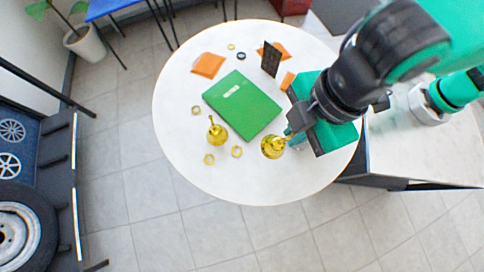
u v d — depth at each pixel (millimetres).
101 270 768
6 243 456
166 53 1272
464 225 790
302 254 803
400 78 105
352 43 629
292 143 296
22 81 792
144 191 926
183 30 1361
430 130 489
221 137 455
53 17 1077
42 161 784
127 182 942
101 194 915
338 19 1405
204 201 909
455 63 93
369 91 127
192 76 555
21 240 504
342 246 805
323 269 770
